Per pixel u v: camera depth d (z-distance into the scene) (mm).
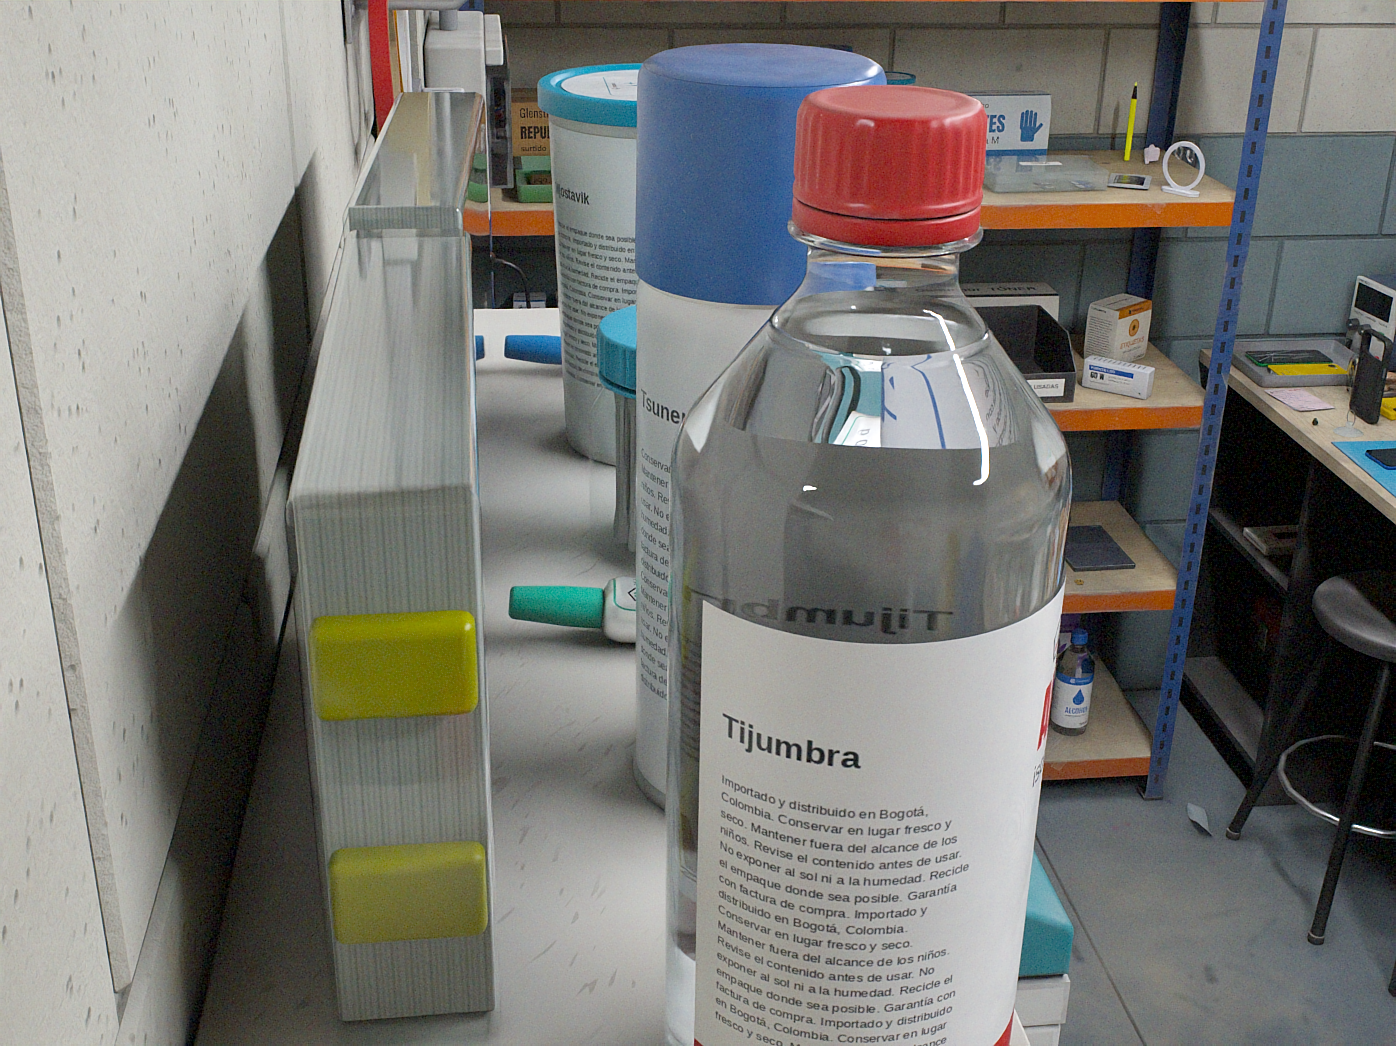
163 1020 361
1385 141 3228
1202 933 2915
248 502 504
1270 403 3074
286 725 506
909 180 266
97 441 317
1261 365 3247
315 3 756
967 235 276
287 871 440
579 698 523
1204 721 3565
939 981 310
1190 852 3132
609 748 497
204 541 427
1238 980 2803
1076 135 3156
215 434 450
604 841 454
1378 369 2960
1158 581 3126
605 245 654
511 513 651
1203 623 3605
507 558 614
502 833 457
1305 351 3313
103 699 315
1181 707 3617
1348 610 2808
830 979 306
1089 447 3423
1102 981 2795
